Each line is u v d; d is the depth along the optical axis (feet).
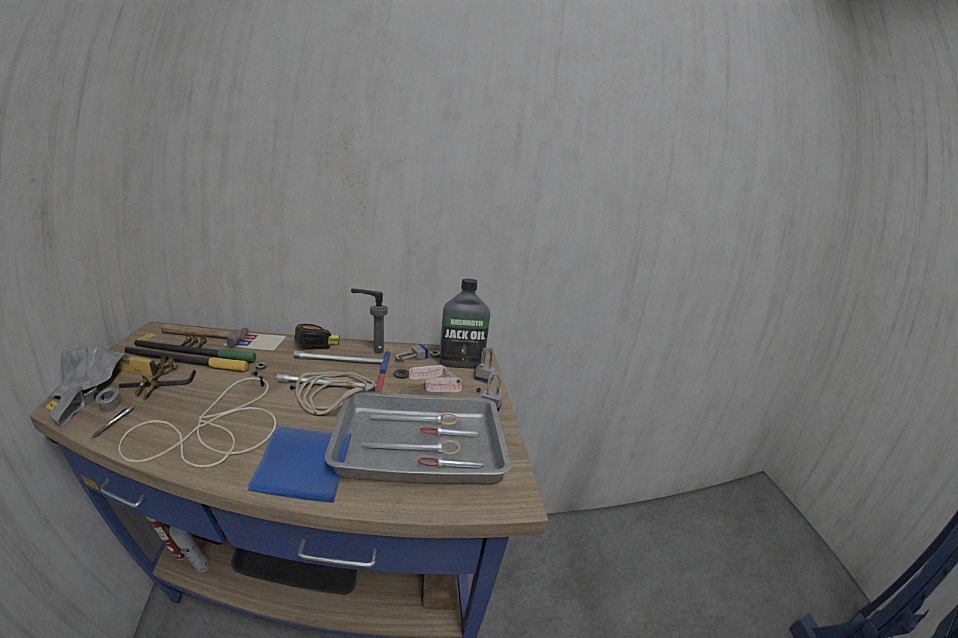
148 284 2.968
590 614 3.226
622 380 4.117
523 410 4.086
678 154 3.204
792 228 3.676
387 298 3.424
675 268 3.671
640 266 3.613
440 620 2.585
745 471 5.463
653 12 2.585
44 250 1.326
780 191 3.463
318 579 2.740
